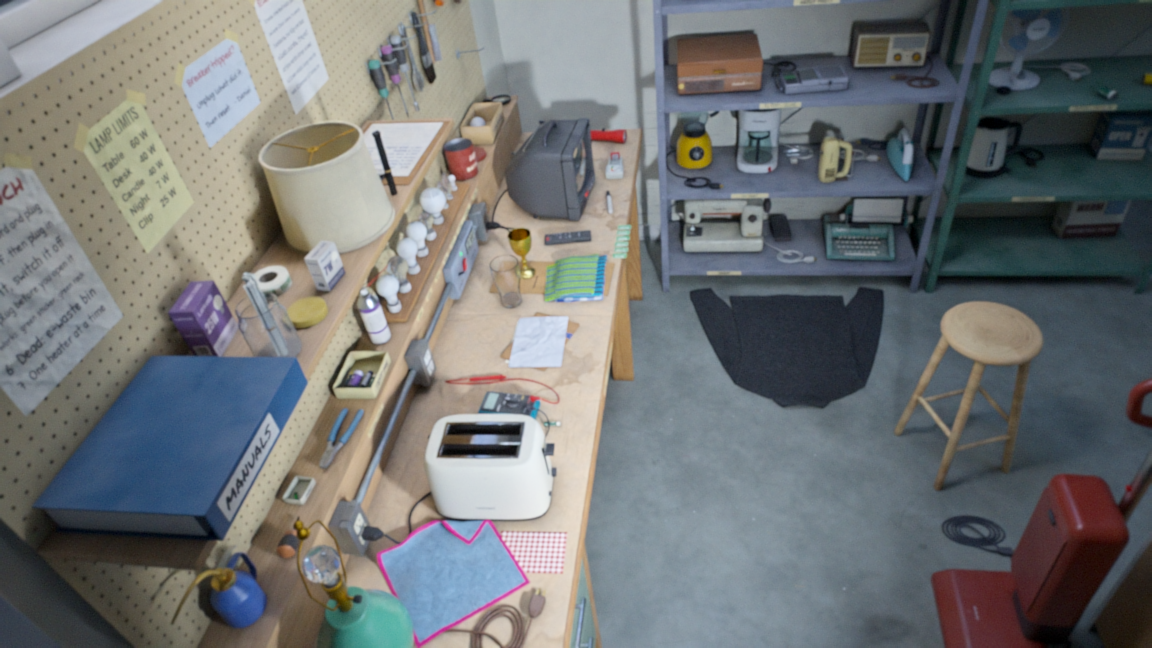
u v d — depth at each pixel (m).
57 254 1.040
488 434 1.669
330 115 1.795
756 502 2.674
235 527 1.446
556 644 1.440
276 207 1.496
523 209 2.619
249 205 1.478
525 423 1.636
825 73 2.980
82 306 1.082
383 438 1.778
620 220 2.561
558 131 2.551
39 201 1.011
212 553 1.376
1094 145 3.232
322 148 1.582
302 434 1.688
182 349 1.292
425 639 1.472
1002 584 2.261
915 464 2.724
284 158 1.542
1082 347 3.073
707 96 3.056
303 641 1.458
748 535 2.576
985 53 2.726
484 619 1.496
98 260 1.111
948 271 3.345
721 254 3.622
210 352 1.271
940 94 2.845
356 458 1.657
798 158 3.409
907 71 3.030
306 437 1.700
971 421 2.845
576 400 1.932
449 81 2.627
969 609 2.223
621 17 3.264
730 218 3.856
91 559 1.002
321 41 1.750
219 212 1.387
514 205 2.715
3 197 0.959
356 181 1.454
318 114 1.739
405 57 2.148
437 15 2.504
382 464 1.811
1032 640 2.119
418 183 1.709
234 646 1.330
